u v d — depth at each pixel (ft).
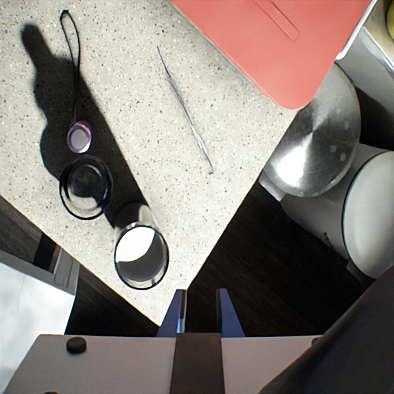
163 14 2.011
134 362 0.419
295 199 4.802
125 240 1.729
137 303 2.182
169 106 2.078
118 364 0.415
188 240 2.187
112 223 2.102
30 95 1.946
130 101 2.039
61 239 2.065
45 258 5.011
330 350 0.198
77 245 2.084
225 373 0.403
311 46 1.761
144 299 2.186
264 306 5.635
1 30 1.879
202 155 2.141
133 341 0.454
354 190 3.710
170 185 2.131
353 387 0.172
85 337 0.459
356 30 1.866
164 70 2.049
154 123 2.075
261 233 5.484
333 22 1.765
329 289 5.790
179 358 0.412
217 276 5.451
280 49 1.738
